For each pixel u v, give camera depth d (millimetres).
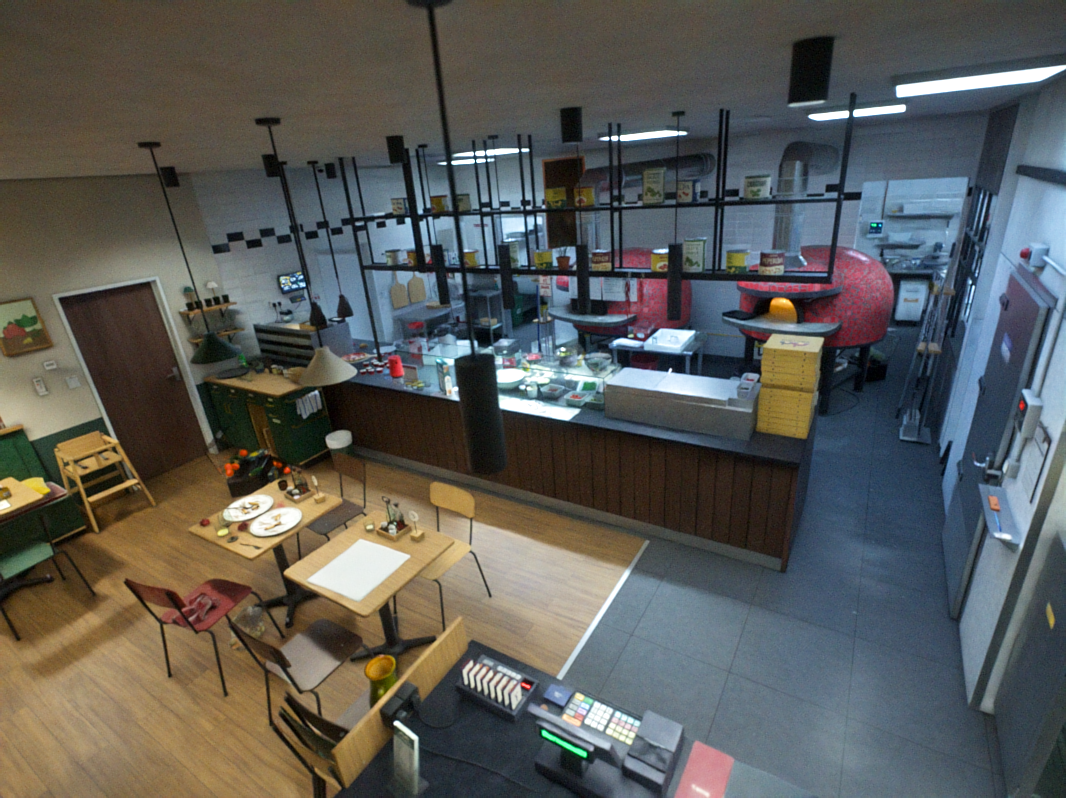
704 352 8040
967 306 6104
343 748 1718
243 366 6286
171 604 2978
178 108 1842
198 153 3584
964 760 2570
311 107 2055
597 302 6567
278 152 4037
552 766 1725
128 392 5550
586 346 8133
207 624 3146
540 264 4452
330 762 1951
